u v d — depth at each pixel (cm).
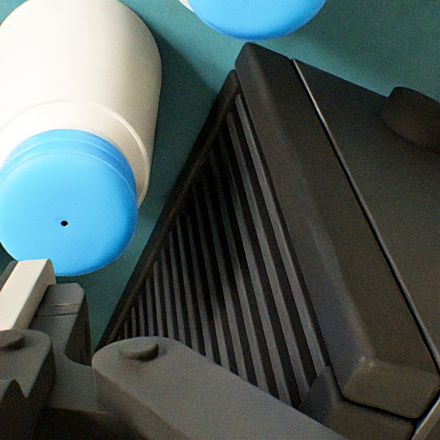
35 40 29.3
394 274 22.2
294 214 24.0
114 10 31.9
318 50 34.7
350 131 30.0
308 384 20.9
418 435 19.2
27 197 24.1
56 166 23.9
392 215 25.2
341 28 34.4
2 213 24.4
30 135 25.2
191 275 32.2
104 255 25.3
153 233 37.2
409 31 34.7
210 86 35.0
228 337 27.0
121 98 27.2
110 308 39.3
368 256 22.2
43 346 12.4
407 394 18.6
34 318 14.8
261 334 24.9
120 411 11.2
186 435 9.8
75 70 27.3
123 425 11.5
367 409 18.9
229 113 33.9
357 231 23.2
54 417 11.8
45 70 27.3
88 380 12.5
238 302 27.3
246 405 10.4
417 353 19.1
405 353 18.9
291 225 23.9
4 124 26.1
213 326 28.6
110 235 25.0
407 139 32.0
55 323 14.5
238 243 28.8
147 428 10.6
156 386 11.0
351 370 18.5
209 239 31.6
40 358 12.0
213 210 31.9
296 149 26.3
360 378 18.3
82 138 24.8
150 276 37.1
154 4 33.2
